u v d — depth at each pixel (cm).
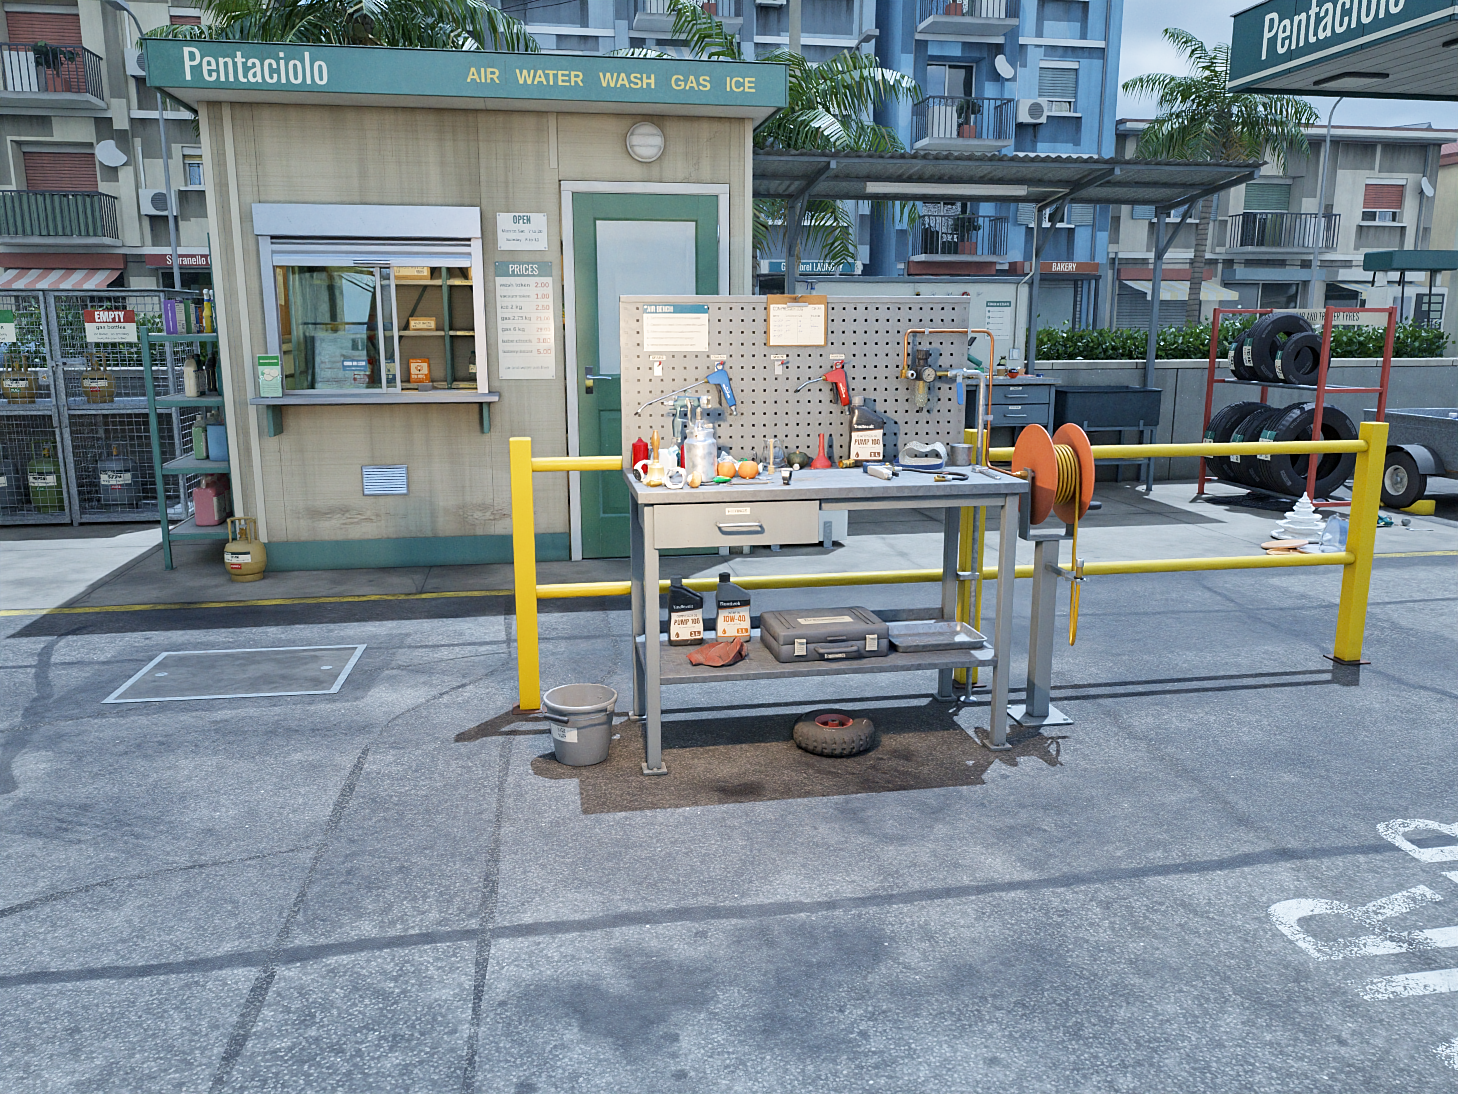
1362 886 262.6
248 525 564.0
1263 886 262.6
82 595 539.2
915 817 299.1
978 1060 201.0
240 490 580.0
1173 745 349.4
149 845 283.4
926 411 372.3
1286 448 410.7
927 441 374.5
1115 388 896.3
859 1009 215.9
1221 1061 200.7
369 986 223.0
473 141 566.0
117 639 465.7
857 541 669.2
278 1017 213.2
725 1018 213.1
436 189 567.6
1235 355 808.0
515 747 348.1
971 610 383.1
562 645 456.1
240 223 554.9
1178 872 269.3
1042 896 258.1
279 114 548.1
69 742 352.4
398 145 560.3
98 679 414.0
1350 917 249.0
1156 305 885.0
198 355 617.1
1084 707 383.7
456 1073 197.3
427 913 250.4
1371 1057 201.8
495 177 571.3
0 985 223.8
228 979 225.8
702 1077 196.6
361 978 225.8
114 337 699.8
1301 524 668.8
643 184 581.8
